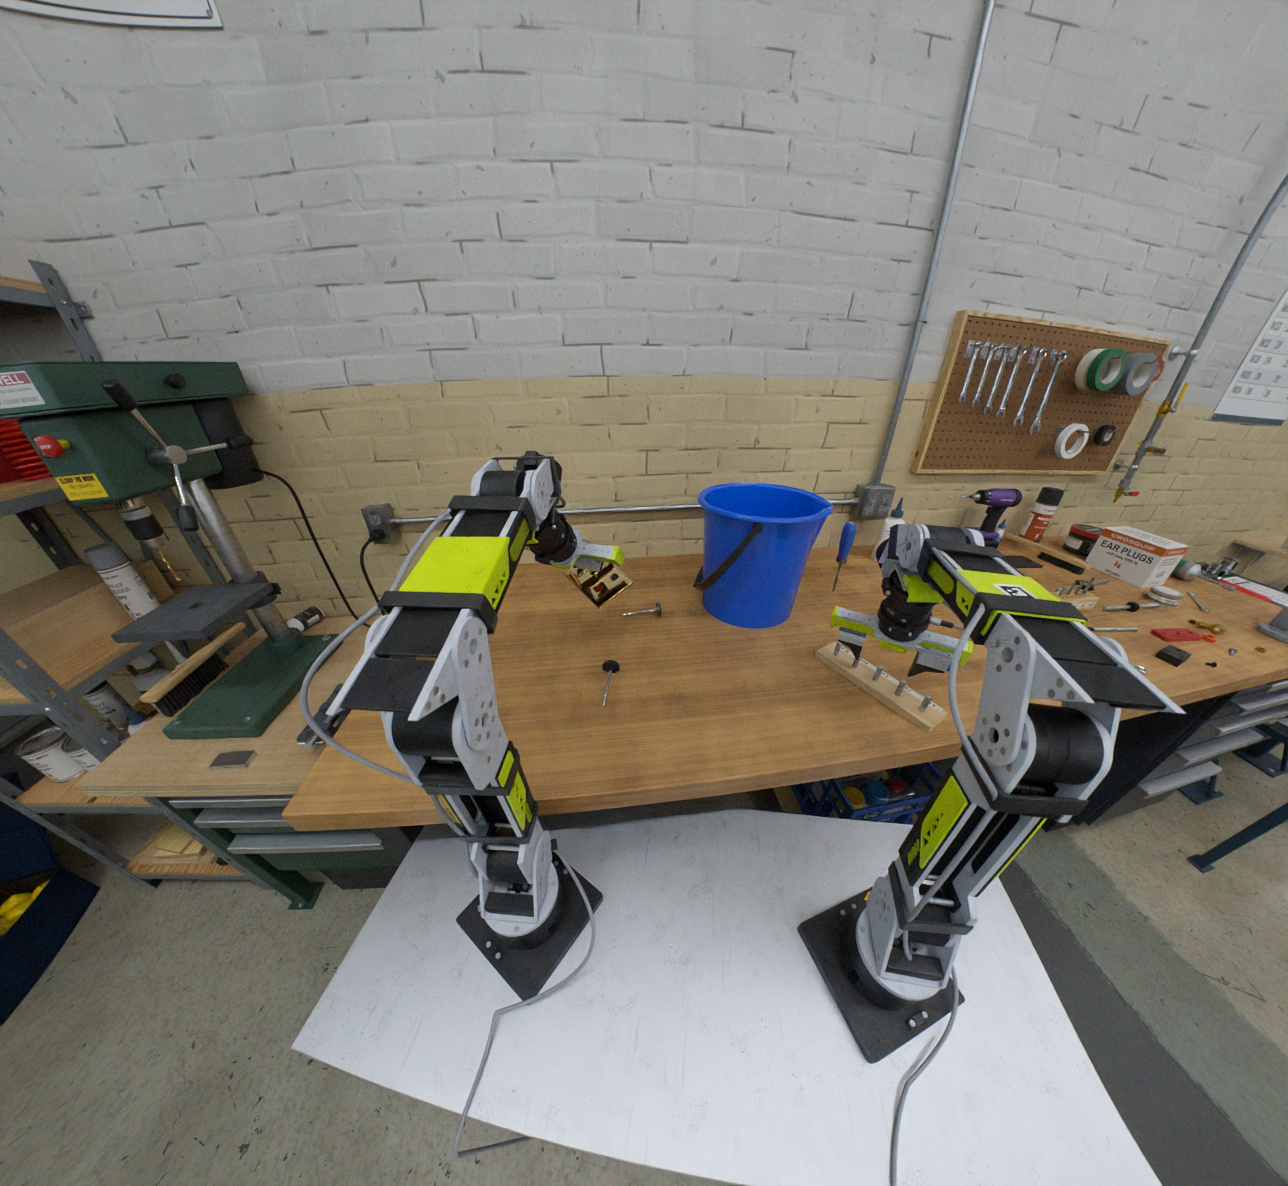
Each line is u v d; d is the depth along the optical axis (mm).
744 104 641
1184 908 915
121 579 772
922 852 315
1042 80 639
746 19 573
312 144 592
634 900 480
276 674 830
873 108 656
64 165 541
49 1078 652
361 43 531
